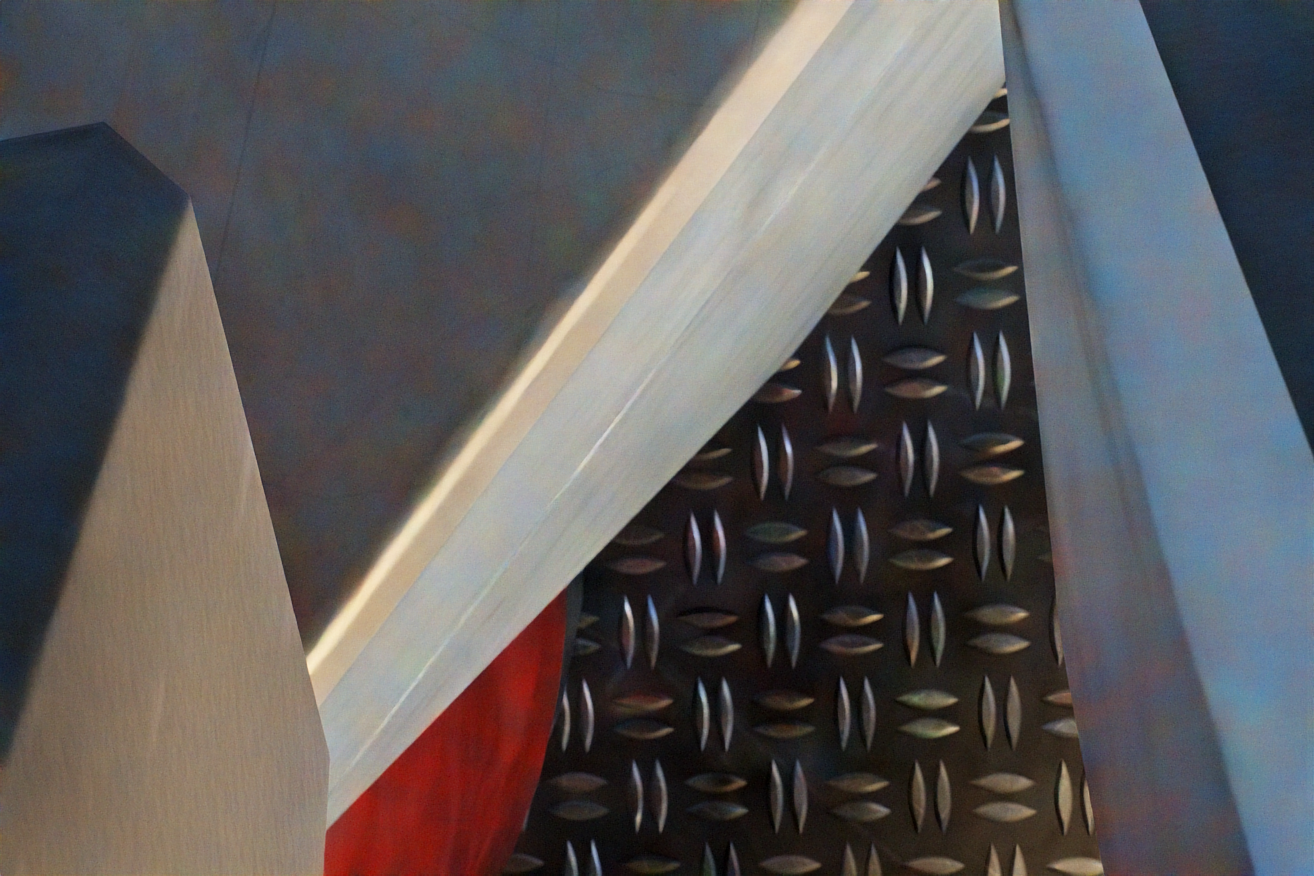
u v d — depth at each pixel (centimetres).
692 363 55.2
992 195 112.6
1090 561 7.1
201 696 7.3
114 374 6.9
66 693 6.1
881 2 36.8
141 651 6.8
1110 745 7.2
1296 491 5.2
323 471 26.0
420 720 58.4
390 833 89.0
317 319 25.8
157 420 7.2
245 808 7.6
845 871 117.8
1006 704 115.4
